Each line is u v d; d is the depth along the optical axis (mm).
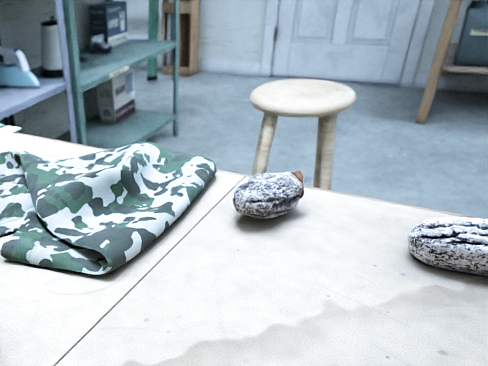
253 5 3582
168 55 4013
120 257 340
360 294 305
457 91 3135
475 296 294
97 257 356
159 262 353
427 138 2614
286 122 2984
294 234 365
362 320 286
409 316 285
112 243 345
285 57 3634
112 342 291
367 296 303
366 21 3242
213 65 3963
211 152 2731
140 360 277
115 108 2813
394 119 2864
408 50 3183
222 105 3341
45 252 362
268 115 1472
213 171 438
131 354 282
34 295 335
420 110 2745
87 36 2769
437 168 2336
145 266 350
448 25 2493
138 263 354
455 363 255
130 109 2959
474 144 2504
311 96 1456
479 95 3043
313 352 270
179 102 3477
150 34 3769
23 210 422
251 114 3150
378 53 3288
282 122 2990
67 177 435
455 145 2515
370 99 3166
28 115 2575
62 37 1960
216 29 3820
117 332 298
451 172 2291
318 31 3431
